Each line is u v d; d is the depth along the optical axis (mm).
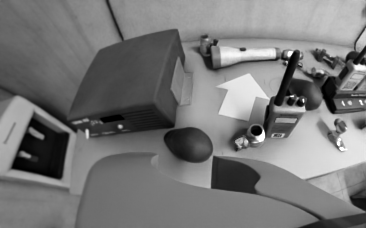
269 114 246
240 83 374
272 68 421
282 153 319
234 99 350
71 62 217
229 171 82
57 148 258
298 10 411
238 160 81
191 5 314
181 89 324
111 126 205
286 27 463
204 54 386
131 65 215
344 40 552
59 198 266
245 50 372
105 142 226
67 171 286
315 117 377
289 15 423
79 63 246
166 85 243
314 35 512
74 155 175
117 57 215
